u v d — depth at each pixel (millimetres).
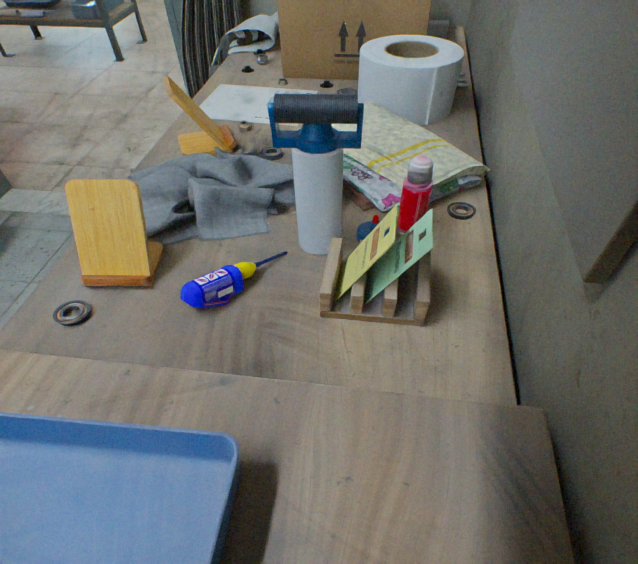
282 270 537
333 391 359
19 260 1771
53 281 528
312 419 343
